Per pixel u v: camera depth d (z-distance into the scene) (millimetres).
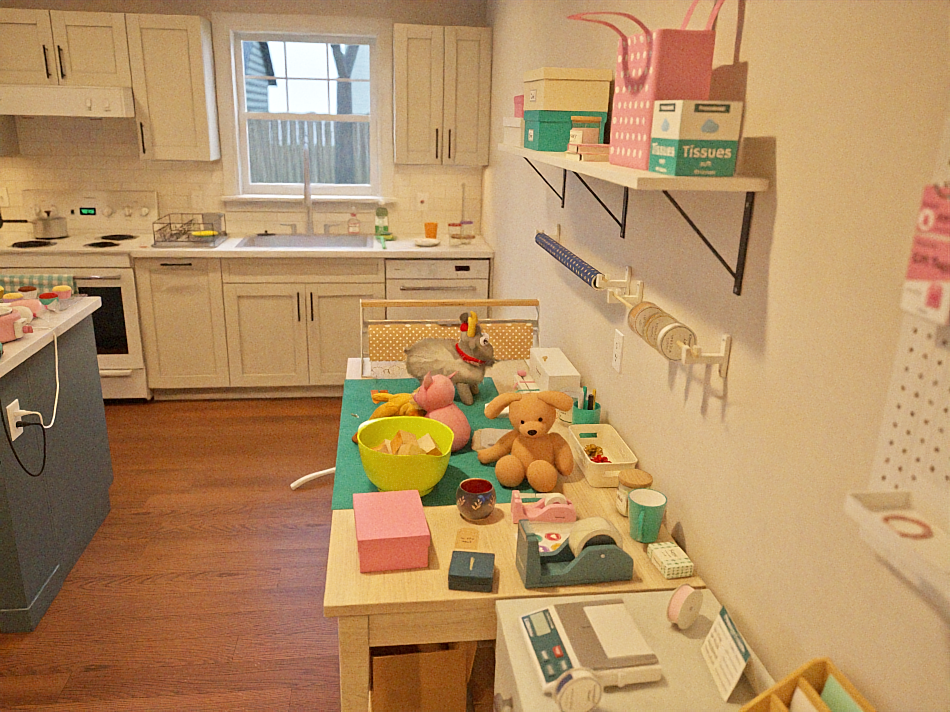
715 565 1549
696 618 1445
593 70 2076
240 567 2845
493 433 2220
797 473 1242
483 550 1654
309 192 4599
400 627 1537
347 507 1818
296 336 4357
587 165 1580
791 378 1256
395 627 1535
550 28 2906
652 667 1264
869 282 1054
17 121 4386
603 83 2094
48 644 2414
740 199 1421
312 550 2967
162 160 4298
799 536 1239
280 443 3914
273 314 4310
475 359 2451
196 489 3420
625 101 1515
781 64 1273
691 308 1648
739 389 1436
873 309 1047
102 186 4549
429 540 1565
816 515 1190
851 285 1094
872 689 1060
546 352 2640
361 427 1922
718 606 1483
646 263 1917
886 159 1016
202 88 4175
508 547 1668
